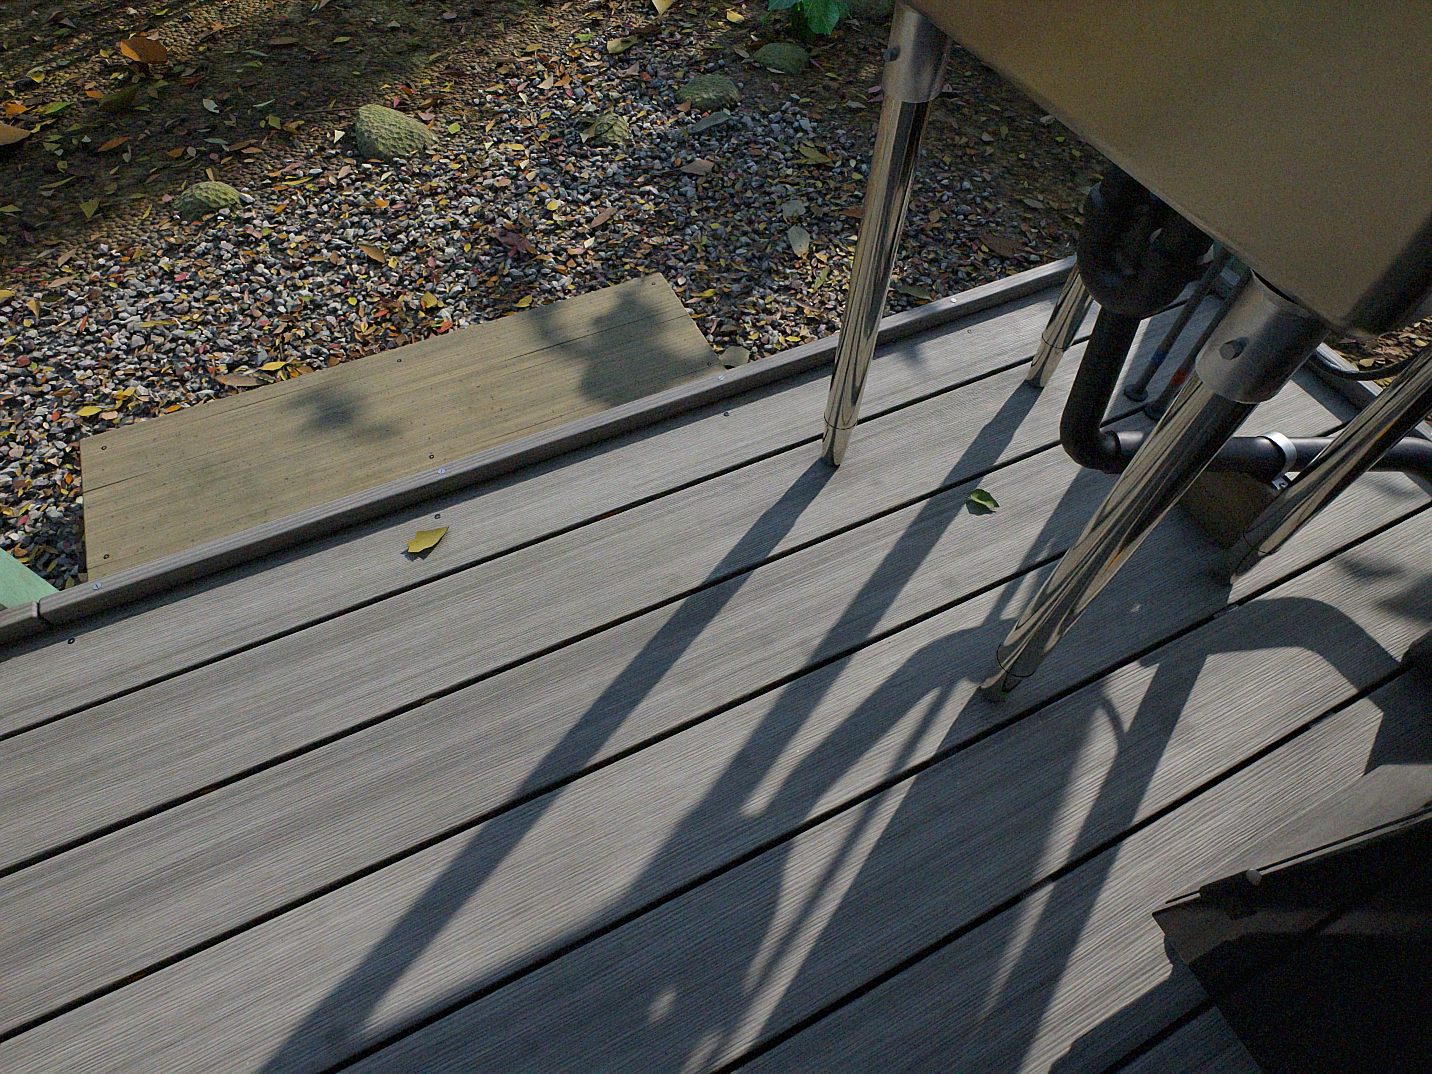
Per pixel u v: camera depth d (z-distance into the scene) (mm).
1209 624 923
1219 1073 679
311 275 1511
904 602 928
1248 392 452
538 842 770
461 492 1001
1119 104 433
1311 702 872
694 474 1027
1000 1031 692
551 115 1839
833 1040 685
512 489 1005
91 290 1450
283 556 942
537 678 864
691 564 950
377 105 1796
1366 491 1039
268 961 708
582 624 902
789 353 1111
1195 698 871
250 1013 686
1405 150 323
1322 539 994
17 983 693
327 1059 669
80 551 1137
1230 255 927
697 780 807
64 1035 673
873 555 964
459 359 1256
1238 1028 620
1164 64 402
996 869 767
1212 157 397
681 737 832
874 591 936
